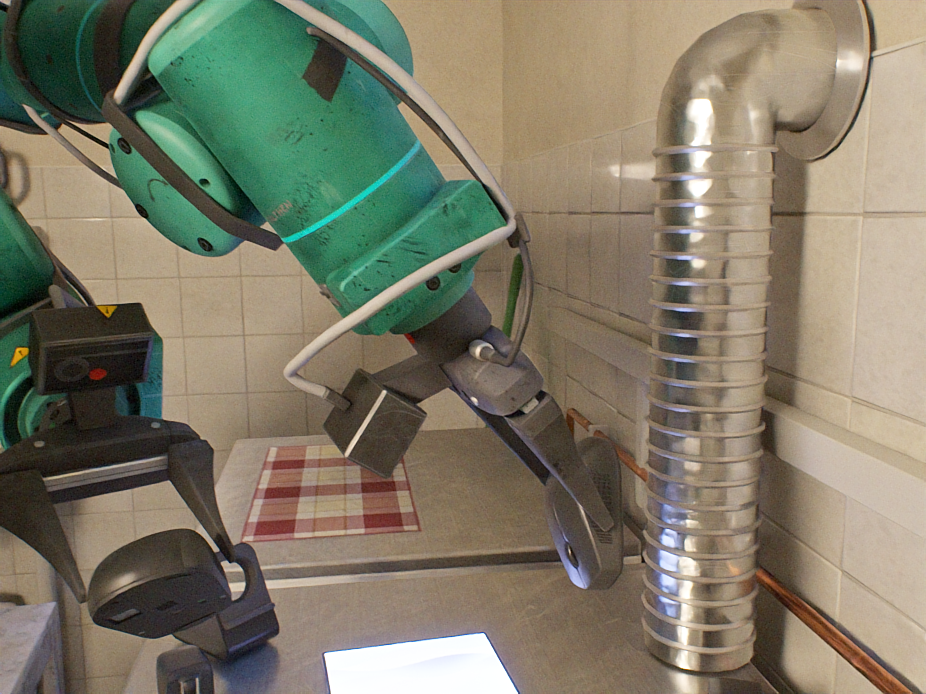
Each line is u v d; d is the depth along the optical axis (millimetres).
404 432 498
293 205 452
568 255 1596
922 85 621
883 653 689
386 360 2278
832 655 762
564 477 520
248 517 1176
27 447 528
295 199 449
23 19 684
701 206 708
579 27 1502
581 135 1510
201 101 433
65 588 2260
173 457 557
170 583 448
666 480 760
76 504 2230
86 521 2240
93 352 525
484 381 491
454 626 862
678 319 733
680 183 716
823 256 753
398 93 441
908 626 657
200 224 517
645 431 1149
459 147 450
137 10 629
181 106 447
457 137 447
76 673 2300
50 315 522
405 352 2281
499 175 2241
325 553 1050
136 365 551
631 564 1006
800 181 786
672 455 751
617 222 1307
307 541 1089
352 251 460
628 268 1264
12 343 610
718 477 740
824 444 696
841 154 722
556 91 1672
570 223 1575
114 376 548
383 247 445
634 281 1240
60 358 516
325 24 422
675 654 777
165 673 709
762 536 882
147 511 2257
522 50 1964
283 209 456
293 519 1165
